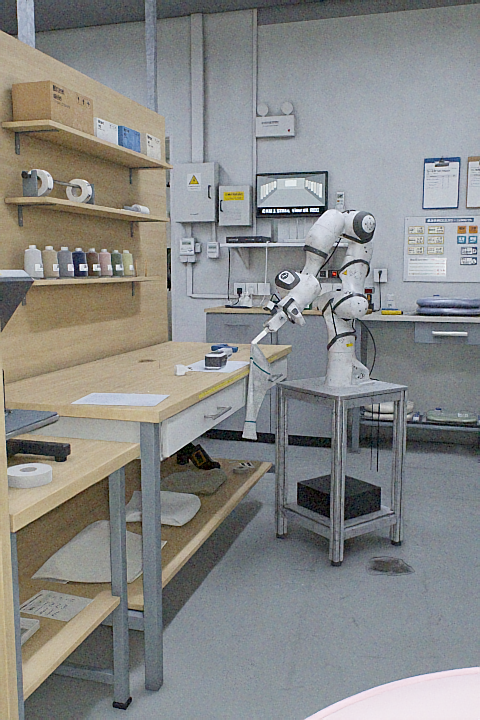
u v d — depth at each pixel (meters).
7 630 1.266
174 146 4.937
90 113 2.364
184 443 2.003
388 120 4.501
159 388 2.136
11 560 1.326
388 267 4.622
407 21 4.392
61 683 1.959
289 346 3.276
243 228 4.870
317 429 4.472
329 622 2.297
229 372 2.456
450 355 4.581
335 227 2.713
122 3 4.560
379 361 4.720
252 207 4.824
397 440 2.866
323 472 3.977
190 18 4.785
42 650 1.551
